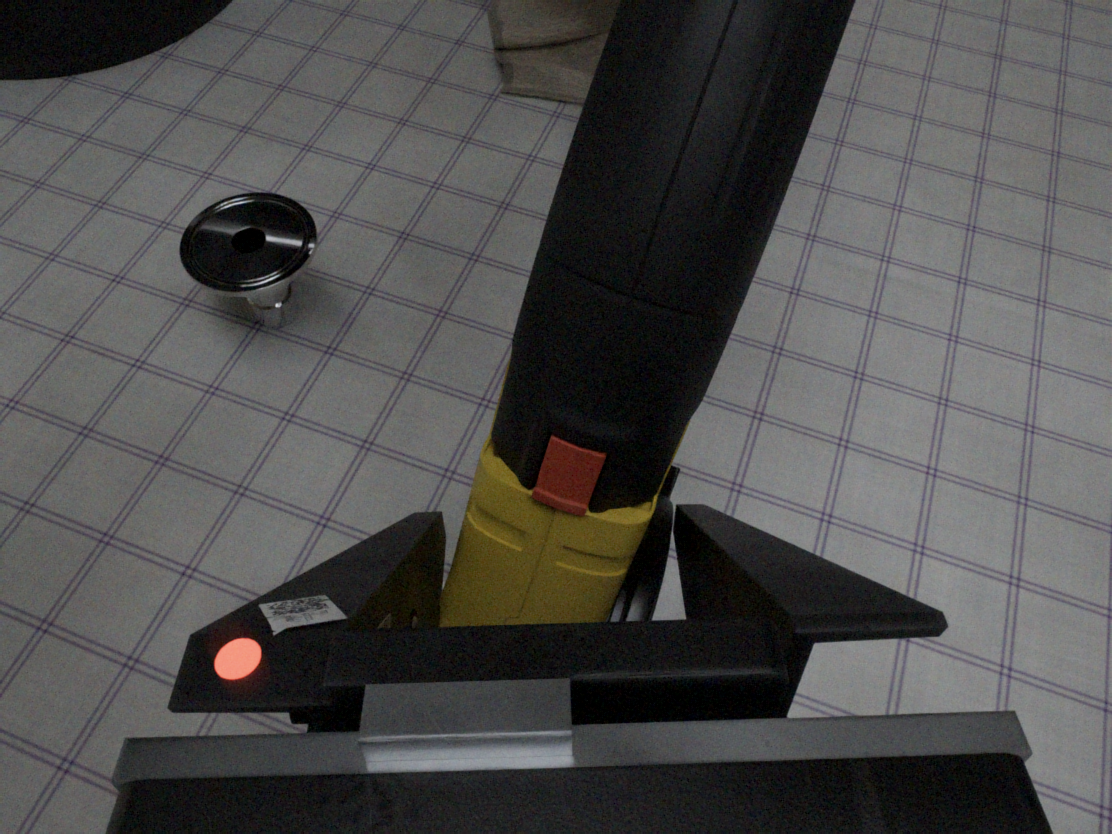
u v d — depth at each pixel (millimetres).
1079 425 341
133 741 95
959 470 329
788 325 364
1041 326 367
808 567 131
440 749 92
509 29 447
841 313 368
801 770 91
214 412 334
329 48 453
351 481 320
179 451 325
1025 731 278
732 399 343
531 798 90
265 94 433
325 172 405
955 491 324
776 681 96
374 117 426
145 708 275
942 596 302
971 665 289
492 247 383
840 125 432
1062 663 291
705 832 87
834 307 370
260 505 314
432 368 348
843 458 330
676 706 100
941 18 482
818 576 125
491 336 357
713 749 94
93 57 432
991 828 87
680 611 297
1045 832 87
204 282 310
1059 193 410
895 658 290
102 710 275
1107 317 371
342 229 386
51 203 390
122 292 364
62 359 345
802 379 349
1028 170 418
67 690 278
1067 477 329
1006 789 90
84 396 336
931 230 395
